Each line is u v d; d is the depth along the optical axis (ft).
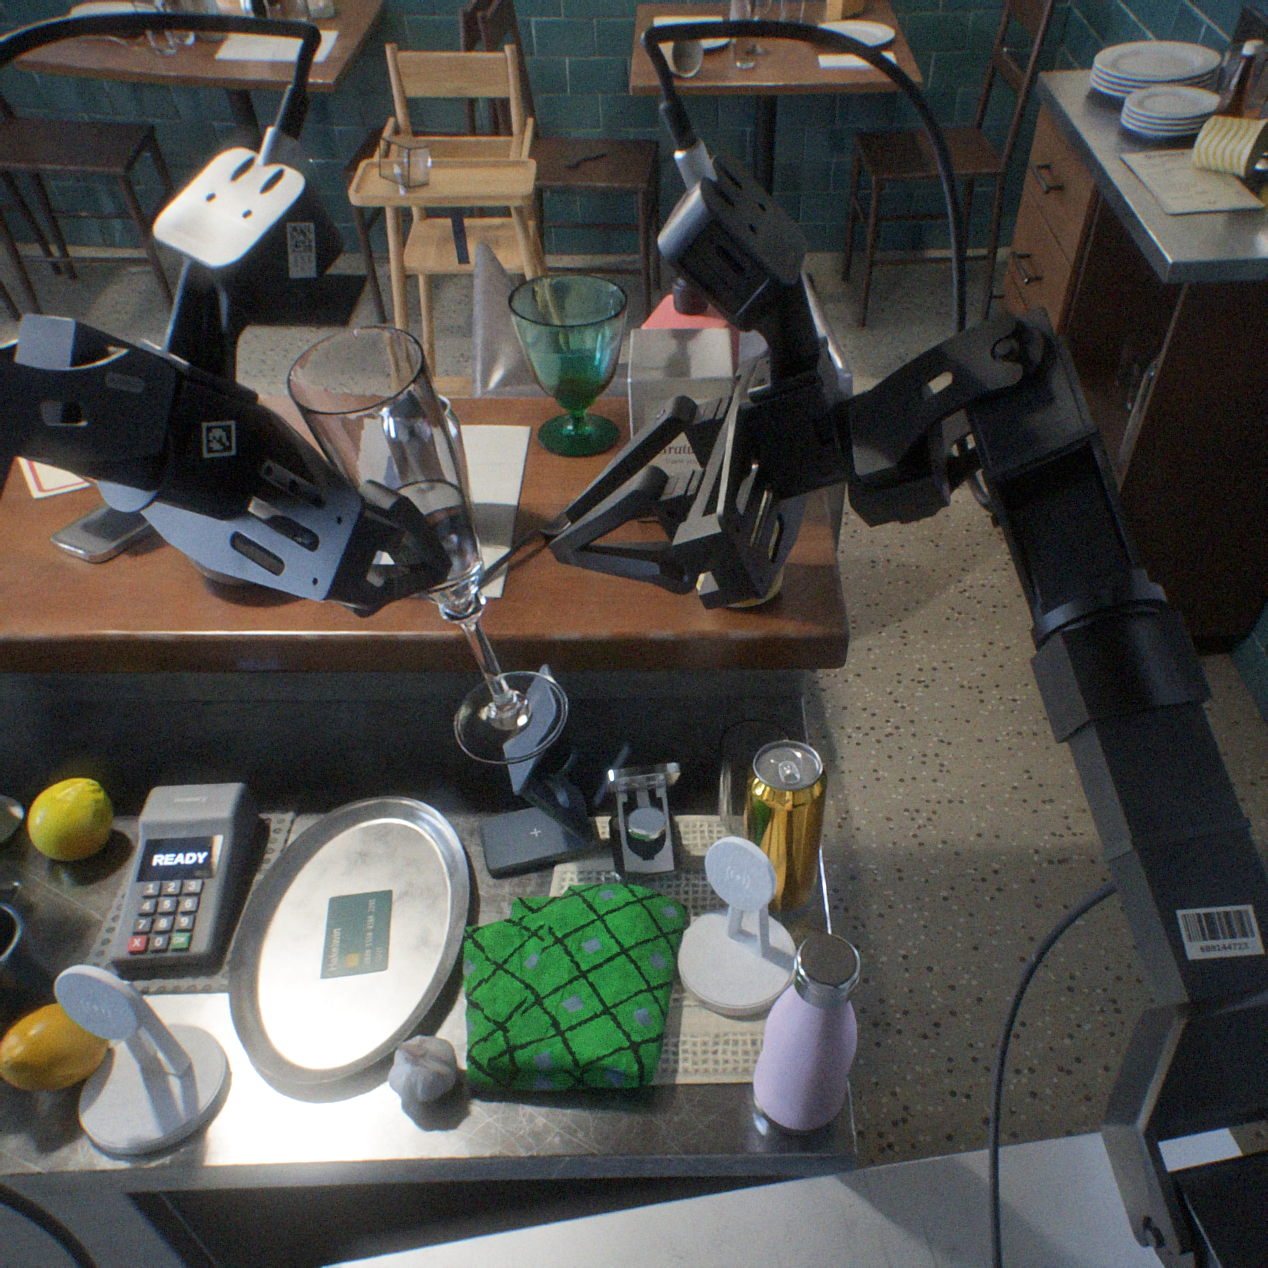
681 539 1.404
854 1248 2.515
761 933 2.918
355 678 3.721
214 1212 3.293
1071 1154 2.667
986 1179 2.624
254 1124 2.729
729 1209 2.574
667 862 3.196
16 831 3.350
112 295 12.896
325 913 3.157
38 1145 2.705
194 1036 2.854
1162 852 1.218
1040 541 1.334
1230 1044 1.143
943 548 9.493
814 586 3.259
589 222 13.537
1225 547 7.578
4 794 3.496
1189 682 1.272
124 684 3.734
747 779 2.861
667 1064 2.816
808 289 7.456
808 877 3.047
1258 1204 1.099
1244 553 7.615
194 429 1.336
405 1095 2.682
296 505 1.372
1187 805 1.238
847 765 7.688
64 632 3.114
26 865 3.299
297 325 12.399
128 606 3.192
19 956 2.705
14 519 3.490
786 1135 2.694
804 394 1.438
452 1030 2.898
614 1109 2.742
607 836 3.348
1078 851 7.141
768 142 11.649
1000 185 11.476
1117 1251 2.515
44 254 13.067
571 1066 2.706
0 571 3.304
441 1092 2.704
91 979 2.466
